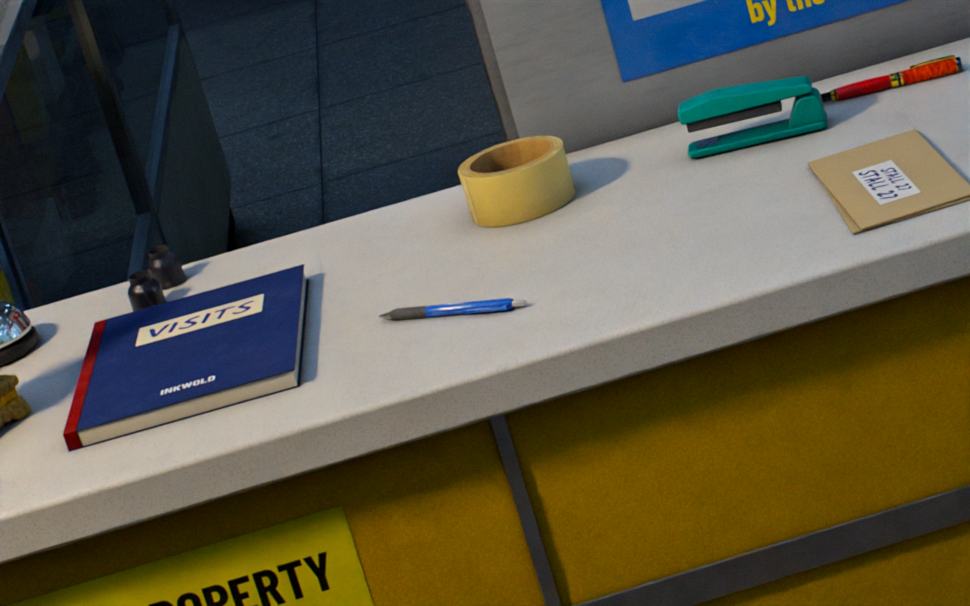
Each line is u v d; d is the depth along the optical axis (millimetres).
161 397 2333
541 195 2577
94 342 2503
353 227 2686
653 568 2345
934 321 2331
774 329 2288
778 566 2359
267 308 2477
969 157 2453
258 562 2286
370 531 2295
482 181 2571
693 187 2555
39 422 2395
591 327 2291
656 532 2337
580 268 2428
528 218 2577
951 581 2393
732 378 2314
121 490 2231
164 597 2280
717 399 2317
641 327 2270
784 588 2369
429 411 2257
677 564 2347
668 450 2321
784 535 2357
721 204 2494
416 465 2288
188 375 2366
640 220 2506
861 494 2359
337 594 2304
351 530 2292
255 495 2272
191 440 2272
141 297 2583
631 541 2335
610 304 2330
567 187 2600
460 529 2308
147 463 2248
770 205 2461
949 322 2334
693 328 2276
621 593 2341
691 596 2352
